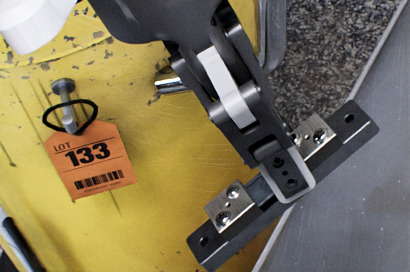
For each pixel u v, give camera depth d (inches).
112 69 31.70
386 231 33.93
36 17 19.06
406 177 34.77
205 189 39.97
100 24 30.15
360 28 62.95
